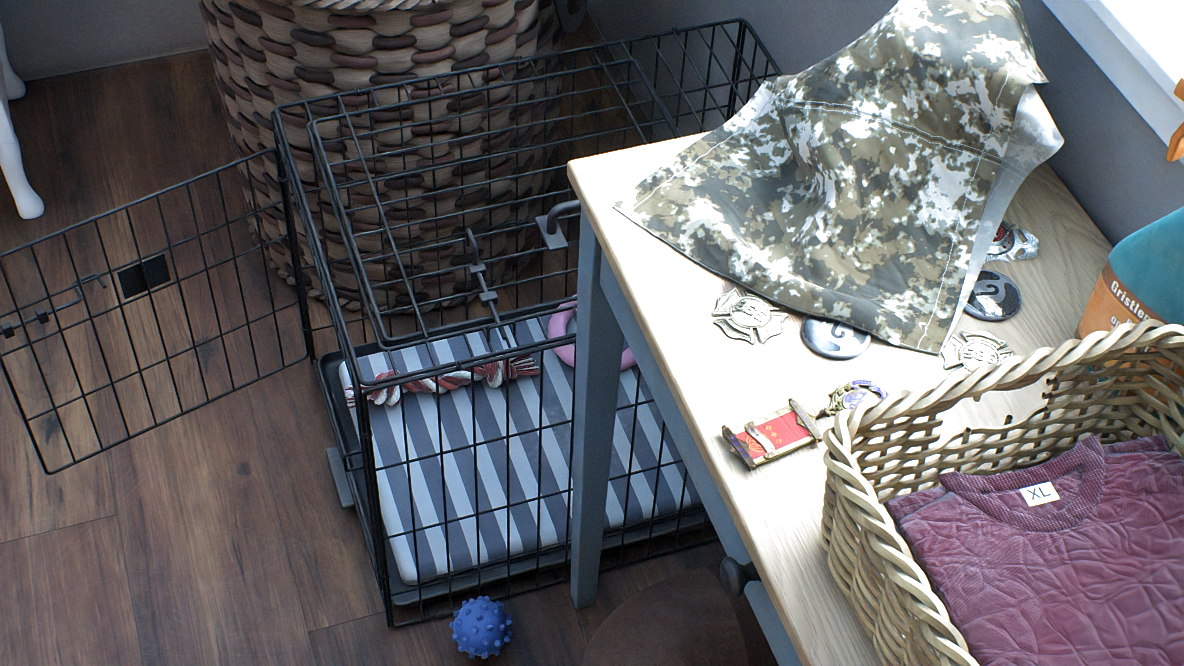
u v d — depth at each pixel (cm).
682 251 128.2
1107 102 129.1
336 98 180.4
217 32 193.6
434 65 185.7
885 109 125.1
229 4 184.9
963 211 128.1
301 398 210.4
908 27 124.6
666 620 171.6
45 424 205.9
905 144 125.9
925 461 115.0
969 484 106.0
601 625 176.2
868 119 125.6
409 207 203.7
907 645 97.5
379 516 167.9
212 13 191.5
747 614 173.4
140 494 199.0
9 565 191.2
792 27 187.6
